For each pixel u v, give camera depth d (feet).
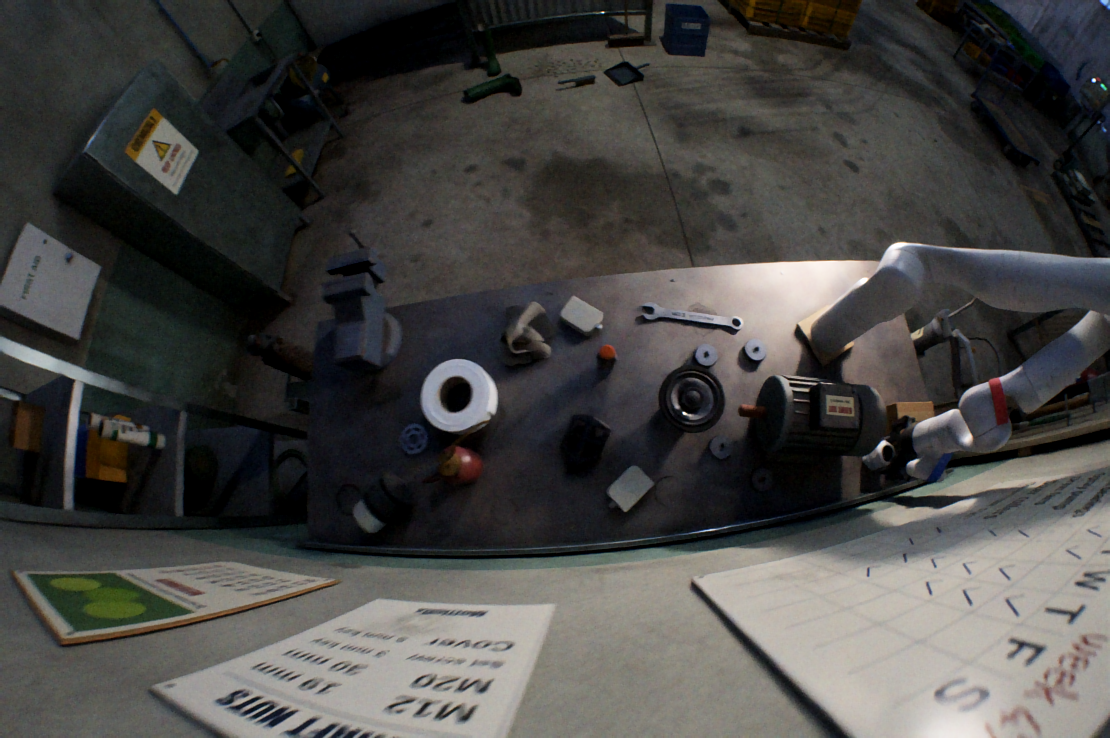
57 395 1.643
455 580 1.741
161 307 4.639
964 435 1.319
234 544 2.284
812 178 6.318
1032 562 0.416
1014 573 0.433
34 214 1.845
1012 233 5.427
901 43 7.882
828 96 7.001
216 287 5.702
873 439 1.897
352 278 2.576
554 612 1.210
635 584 1.463
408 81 8.583
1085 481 0.548
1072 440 1.183
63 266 2.382
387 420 2.793
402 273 6.658
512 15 7.249
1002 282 1.014
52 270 2.201
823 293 2.667
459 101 7.941
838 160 6.398
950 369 4.981
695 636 0.855
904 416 1.953
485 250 6.565
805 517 2.226
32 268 1.855
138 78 2.400
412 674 0.693
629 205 6.501
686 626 0.936
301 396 3.807
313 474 2.747
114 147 2.428
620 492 2.389
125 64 2.591
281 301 6.925
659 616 1.054
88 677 0.254
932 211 5.846
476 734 0.475
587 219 6.507
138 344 4.145
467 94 7.884
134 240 3.782
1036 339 4.698
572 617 1.143
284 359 3.531
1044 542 0.449
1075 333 0.711
